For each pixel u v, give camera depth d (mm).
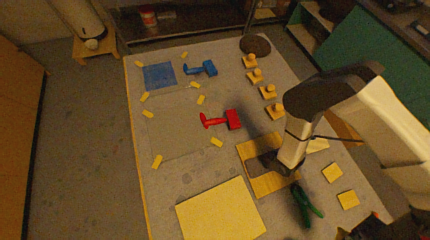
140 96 633
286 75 774
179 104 635
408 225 205
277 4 2311
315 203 514
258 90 711
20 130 1118
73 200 1134
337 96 190
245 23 2069
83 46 1660
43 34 1759
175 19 1954
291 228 473
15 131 1079
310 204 493
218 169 535
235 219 461
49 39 1832
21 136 1114
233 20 2072
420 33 1146
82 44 1673
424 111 1160
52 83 1573
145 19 1722
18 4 1439
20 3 1438
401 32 1143
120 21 1838
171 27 1873
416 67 1138
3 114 1028
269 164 470
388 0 1239
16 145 1060
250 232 449
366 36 1395
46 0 1501
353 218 502
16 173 1007
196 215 455
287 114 305
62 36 1862
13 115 1095
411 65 1162
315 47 2131
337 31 1631
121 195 1189
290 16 2289
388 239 232
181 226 439
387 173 191
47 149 1276
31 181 1147
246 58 765
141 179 505
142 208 1165
